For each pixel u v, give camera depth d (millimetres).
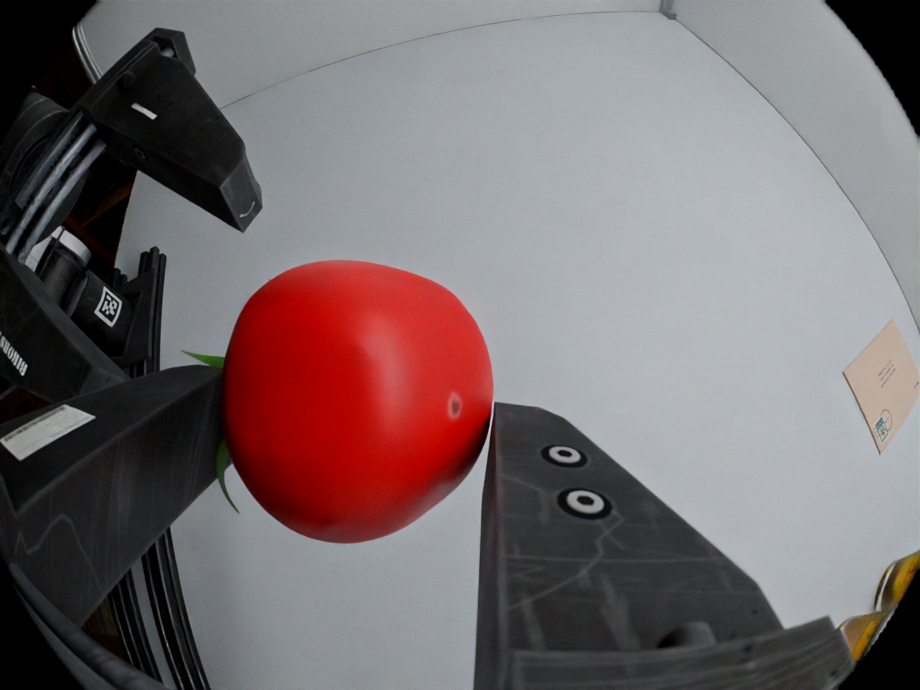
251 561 374
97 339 416
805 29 368
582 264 462
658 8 686
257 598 360
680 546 53
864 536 306
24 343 80
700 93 569
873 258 430
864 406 359
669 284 444
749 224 465
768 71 521
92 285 384
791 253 444
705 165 506
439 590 354
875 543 297
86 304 377
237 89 656
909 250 365
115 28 404
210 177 100
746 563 327
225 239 533
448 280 470
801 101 482
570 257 467
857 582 286
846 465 342
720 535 342
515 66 618
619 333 428
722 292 434
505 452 77
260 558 375
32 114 82
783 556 322
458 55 645
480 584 71
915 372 357
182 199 583
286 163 577
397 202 521
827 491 337
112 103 101
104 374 89
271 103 652
